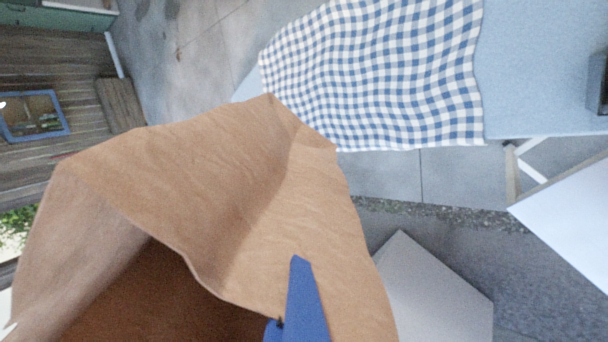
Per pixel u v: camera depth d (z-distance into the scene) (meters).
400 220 1.614
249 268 0.118
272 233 0.144
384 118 0.613
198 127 0.150
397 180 1.539
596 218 0.531
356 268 0.144
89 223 0.120
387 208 1.649
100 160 0.084
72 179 0.090
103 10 3.275
